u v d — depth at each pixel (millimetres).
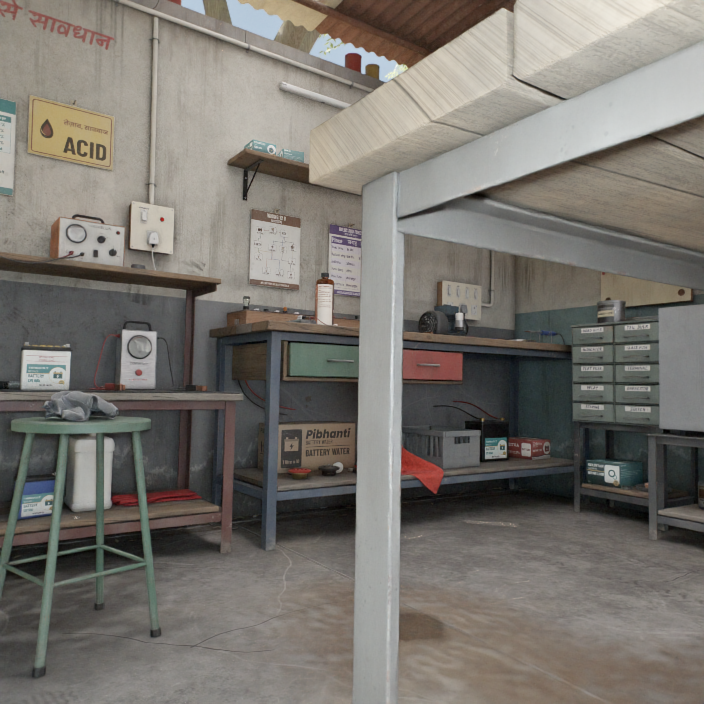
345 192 3144
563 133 315
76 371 2415
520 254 536
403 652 1409
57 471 1348
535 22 290
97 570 1630
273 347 2271
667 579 2008
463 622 1594
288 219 2956
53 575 1313
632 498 2825
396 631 451
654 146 380
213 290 2448
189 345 2623
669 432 2756
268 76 2931
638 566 2144
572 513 3018
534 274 3733
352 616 1617
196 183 2713
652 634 1555
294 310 2966
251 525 2614
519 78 297
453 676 1300
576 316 3479
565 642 1488
